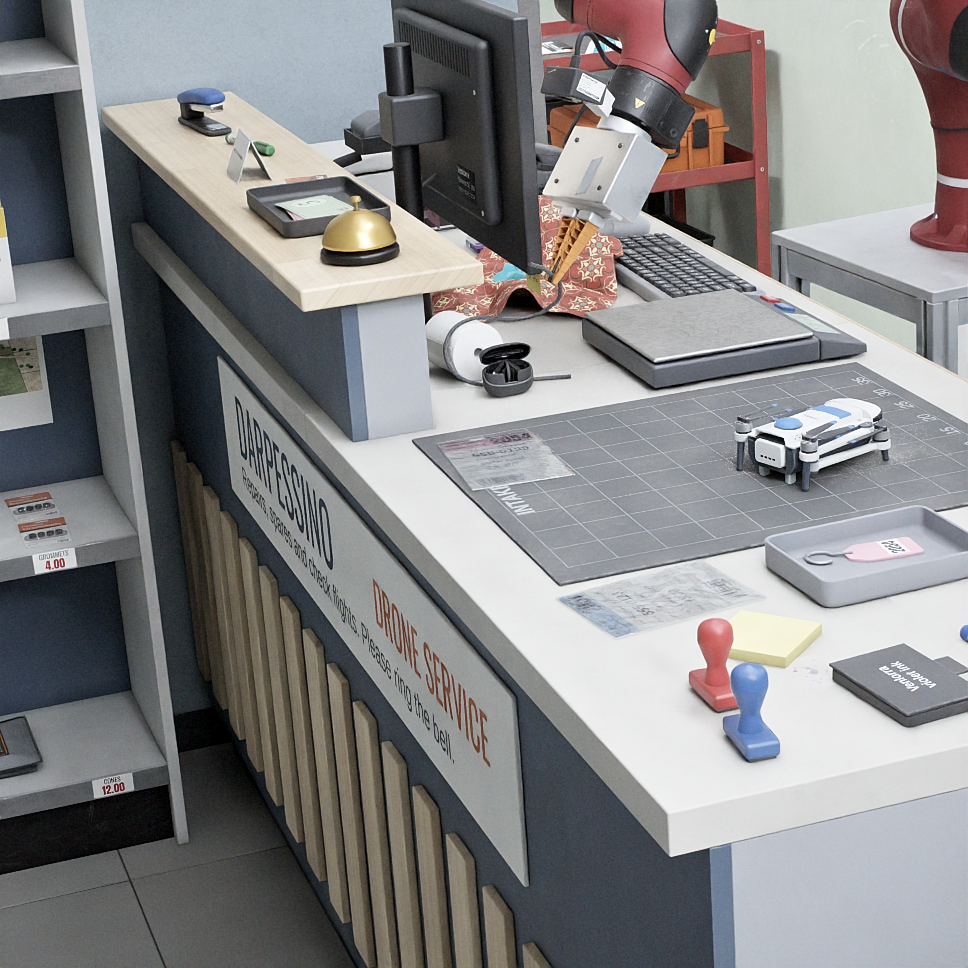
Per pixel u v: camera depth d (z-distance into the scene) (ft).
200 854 11.820
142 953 10.957
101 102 11.707
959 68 9.744
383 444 8.326
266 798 11.583
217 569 11.561
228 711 12.235
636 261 10.199
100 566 12.384
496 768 7.332
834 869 5.827
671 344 8.789
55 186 11.691
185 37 11.744
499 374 8.704
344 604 9.015
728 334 8.861
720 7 18.702
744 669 5.815
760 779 5.736
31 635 12.376
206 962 10.839
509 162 8.885
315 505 9.208
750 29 17.876
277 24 11.876
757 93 17.794
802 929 5.852
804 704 6.114
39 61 10.742
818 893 5.834
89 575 12.379
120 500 11.756
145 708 12.229
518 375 8.728
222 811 12.242
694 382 8.759
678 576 6.978
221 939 11.024
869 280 10.333
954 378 8.593
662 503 7.542
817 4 17.061
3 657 12.363
